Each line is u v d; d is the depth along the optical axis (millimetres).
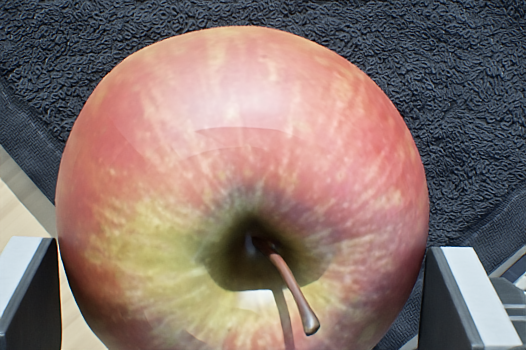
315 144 140
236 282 148
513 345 126
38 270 146
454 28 202
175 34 202
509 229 201
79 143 150
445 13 202
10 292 137
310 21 202
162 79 145
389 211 145
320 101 143
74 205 147
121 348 150
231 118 140
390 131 149
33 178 203
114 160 142
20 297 135
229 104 141
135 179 140
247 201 141
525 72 201
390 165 146
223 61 146
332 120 142
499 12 201
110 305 145
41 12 203
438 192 202
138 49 202
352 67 156
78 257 148
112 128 144
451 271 148
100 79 202
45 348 152
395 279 150
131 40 202
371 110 147
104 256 143
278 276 148
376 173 143
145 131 141
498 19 201
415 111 202
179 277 141
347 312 147
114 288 143
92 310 149
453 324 138
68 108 203
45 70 203
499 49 201
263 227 148
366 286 147
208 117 140
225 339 145
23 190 207
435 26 202
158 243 140
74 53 203
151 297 142
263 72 144
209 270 144
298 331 146
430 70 202
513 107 201
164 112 141
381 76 202
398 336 202
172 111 141
